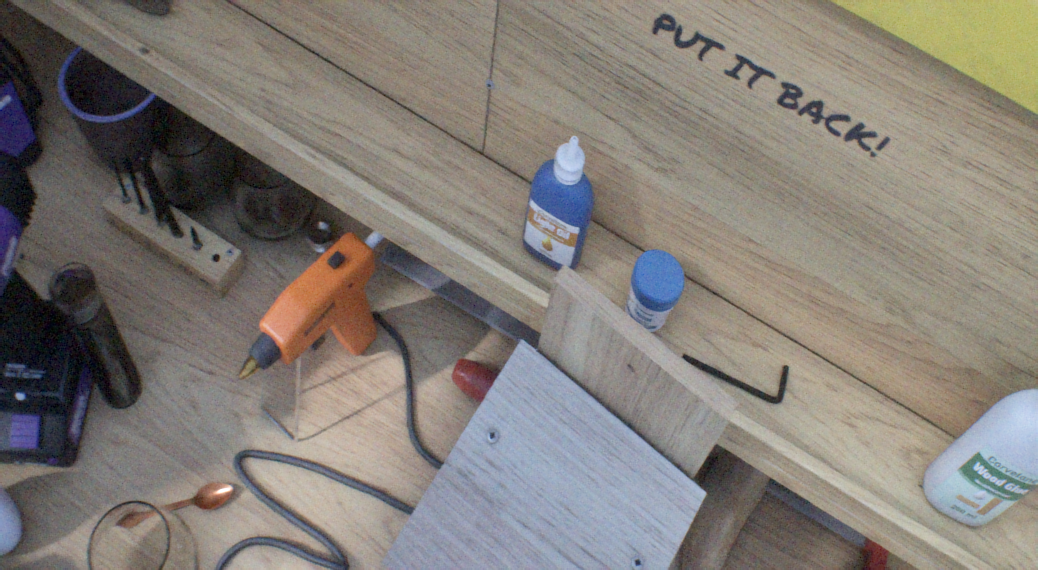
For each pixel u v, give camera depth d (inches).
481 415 26.63
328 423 35.70
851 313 29.56
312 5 32.44
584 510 25.81
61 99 36.10
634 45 26.46
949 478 28.20
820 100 24.61
